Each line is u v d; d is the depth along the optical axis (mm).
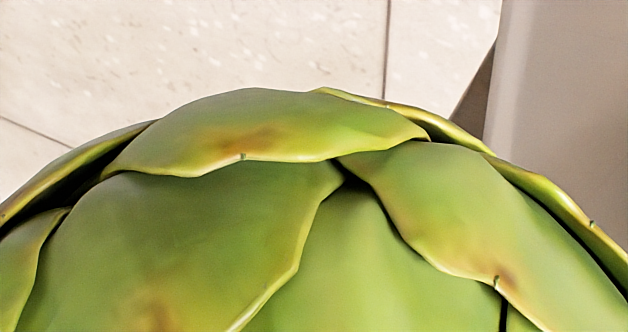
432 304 144
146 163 157
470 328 143
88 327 142
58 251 152
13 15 1626
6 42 1668
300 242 145
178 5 1489
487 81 746
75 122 1720
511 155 415
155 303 141
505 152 415
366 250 143
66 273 148
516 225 154
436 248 143
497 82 398
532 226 158
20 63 1685
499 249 149
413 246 143
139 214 149
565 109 393
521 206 159
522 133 407
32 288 153
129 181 157
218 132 158
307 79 1482
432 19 1345
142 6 1516
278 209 149
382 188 152
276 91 171
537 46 381
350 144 156
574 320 149
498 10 1301
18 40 1655
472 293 148
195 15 1489
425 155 160
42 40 1635
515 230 154
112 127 1694
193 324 139
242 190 151
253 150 155
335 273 141
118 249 146
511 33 382
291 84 1498
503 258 148
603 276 170
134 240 146
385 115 166
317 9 1403
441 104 1420
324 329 138
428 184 153
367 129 161
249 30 1468
